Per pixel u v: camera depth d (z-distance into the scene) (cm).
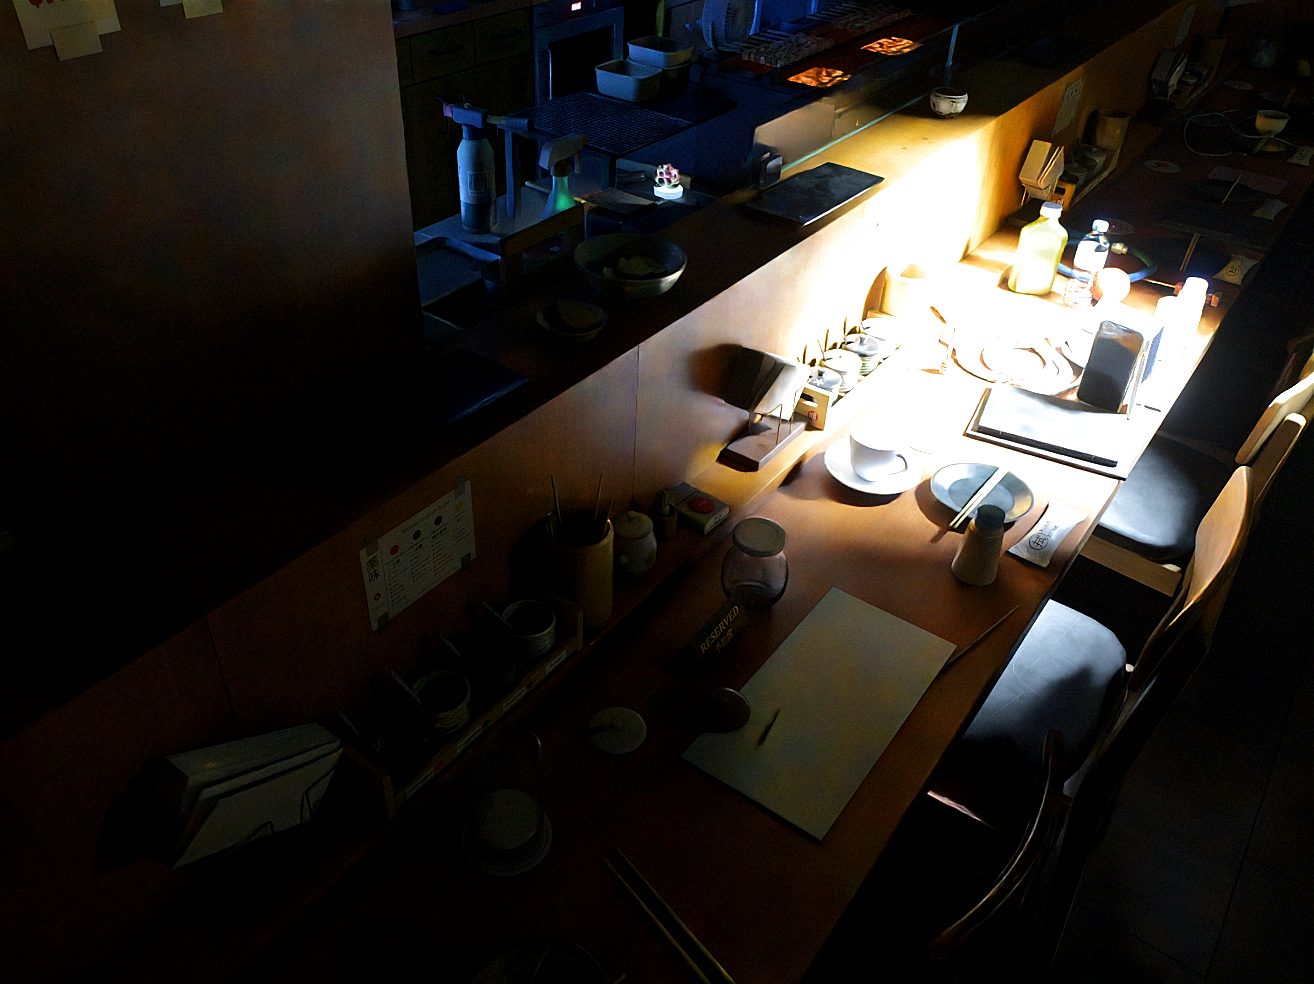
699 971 100.2
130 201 90.0
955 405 184.9
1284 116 312.2
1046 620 184.5
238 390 106.8
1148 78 308.8
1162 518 209.6
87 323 91.0
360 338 117.7
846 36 254.0
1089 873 196.2
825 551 151.4
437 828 111.9
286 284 106.6
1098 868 197.2
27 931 87.4
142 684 87.2
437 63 334.5
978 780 168.3
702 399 151.5
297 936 101.7
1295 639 249.2
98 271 90.0
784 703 127.7
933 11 260.3
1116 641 181.6
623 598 137.5
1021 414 179.9
